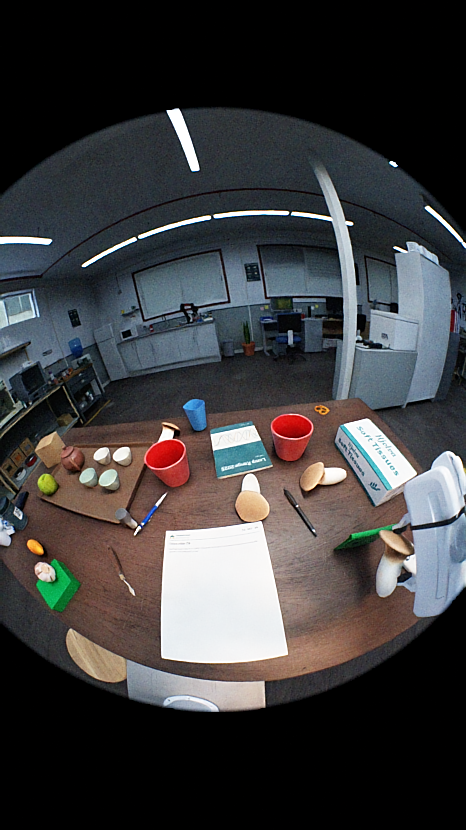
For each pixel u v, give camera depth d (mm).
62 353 2662
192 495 415
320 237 2415
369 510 267
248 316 3704
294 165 494
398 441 385
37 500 403
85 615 130
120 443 610
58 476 507
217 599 200
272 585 208
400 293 1044
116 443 613
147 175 624
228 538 308
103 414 2626
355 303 1073
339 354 1599
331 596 153
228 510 366
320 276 2996
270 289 3367
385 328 1172
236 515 352
